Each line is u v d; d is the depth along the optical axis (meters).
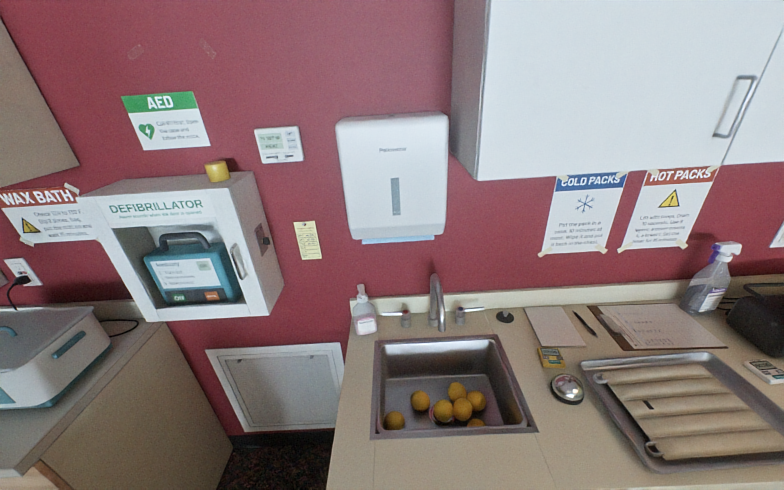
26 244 1.081
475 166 0.657
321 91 0.858
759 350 0.963
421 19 0.781
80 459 0.898
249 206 0.925
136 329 1.160
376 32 0.793
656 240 1.092
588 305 1.193
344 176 0.845
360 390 0.929
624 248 1.106
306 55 0.816
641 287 1.167
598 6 0.511
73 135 0.908
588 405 0.843
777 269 1.158
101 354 1.021
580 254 1.119
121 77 0.837
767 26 0.526
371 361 1.022
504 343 1.053
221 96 0.862
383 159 0.823
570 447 0.753
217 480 1.529
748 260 1.137
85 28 0.784
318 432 1.629
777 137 0.614
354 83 0.849
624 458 0.724
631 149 0.623
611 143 0.617
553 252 1.112
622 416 0.807
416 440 0.790
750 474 0.681
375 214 0.899
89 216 0.846
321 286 1.178
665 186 0.996
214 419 1.533
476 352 1.100
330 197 1.007
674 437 0.737
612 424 0.794
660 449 0.721
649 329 1.062
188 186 0.847
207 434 1.473
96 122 0.891
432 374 1.154
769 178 0.988
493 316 1.173
